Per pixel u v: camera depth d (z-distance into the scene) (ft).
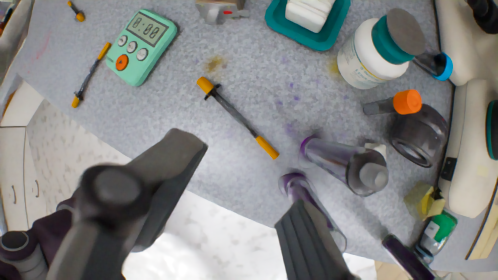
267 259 1.013
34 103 1.594
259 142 0.612
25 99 1.404
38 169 1.360
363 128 0.578
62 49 0.792
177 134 0.179
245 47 0.631
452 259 0.471
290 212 0.221
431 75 0.508
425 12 0.483
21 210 1.894
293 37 0.554
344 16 0.520
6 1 0.942
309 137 0.603
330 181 0.603
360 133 0.581
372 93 0.566
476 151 0.328
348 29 0.568
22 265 0.275
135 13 0.637
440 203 0.410
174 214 1.092
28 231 0.424
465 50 0.348
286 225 0.213
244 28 0.628
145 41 0.630
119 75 0.660
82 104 0.760
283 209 0.632
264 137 0.634
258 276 1.026
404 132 0.437
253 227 1.019
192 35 0.659
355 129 0.583
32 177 2.139
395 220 0.560
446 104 0.498
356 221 0.590
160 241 1.120
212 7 0.569
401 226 0.554
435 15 0.469
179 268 1.110
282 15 0.594
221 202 0.666
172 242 1.106
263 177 0.639
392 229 0.562
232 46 0.638
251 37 0.626
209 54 0.652
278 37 0.612
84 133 1.193
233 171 0.654
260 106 0.632
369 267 0.907
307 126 0.610
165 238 1.112
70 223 0.585
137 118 0.706
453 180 0.402
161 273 1.139
